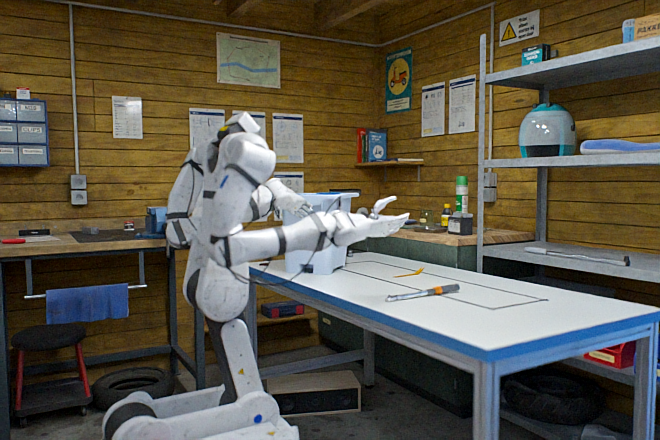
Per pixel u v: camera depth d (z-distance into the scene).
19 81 2.830
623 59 2.140
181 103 3.250
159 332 3.273
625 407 2.426
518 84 2.601
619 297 2.428
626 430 2.251
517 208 2.903
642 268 1.907
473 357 1.329
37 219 2.915
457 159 3.281
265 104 3.516
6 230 2.825
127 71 3.089
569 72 2.397
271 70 3.519
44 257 2.387
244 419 1.733
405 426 2.566
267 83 3.511
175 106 3.234
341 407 2.714
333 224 1.633
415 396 2.919
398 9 3.711
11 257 2.325
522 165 2.300
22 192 2.870
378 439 2.439
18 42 2.817
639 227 2.335
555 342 1.415
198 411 1.688
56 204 2.953
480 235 2.524
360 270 2.417
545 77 2.512
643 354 1.692
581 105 2.549
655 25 1.877
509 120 2.923
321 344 3.850
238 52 3.402
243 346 1.753
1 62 2.786
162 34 3.172
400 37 3.666
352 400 2.720
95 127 3.025
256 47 3.459
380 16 3.894
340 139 3.812
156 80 3.171
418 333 1.506
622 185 2.392
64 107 2.942
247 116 1.713
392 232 1.824
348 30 3.790
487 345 1.318
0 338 2.324
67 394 2.765
